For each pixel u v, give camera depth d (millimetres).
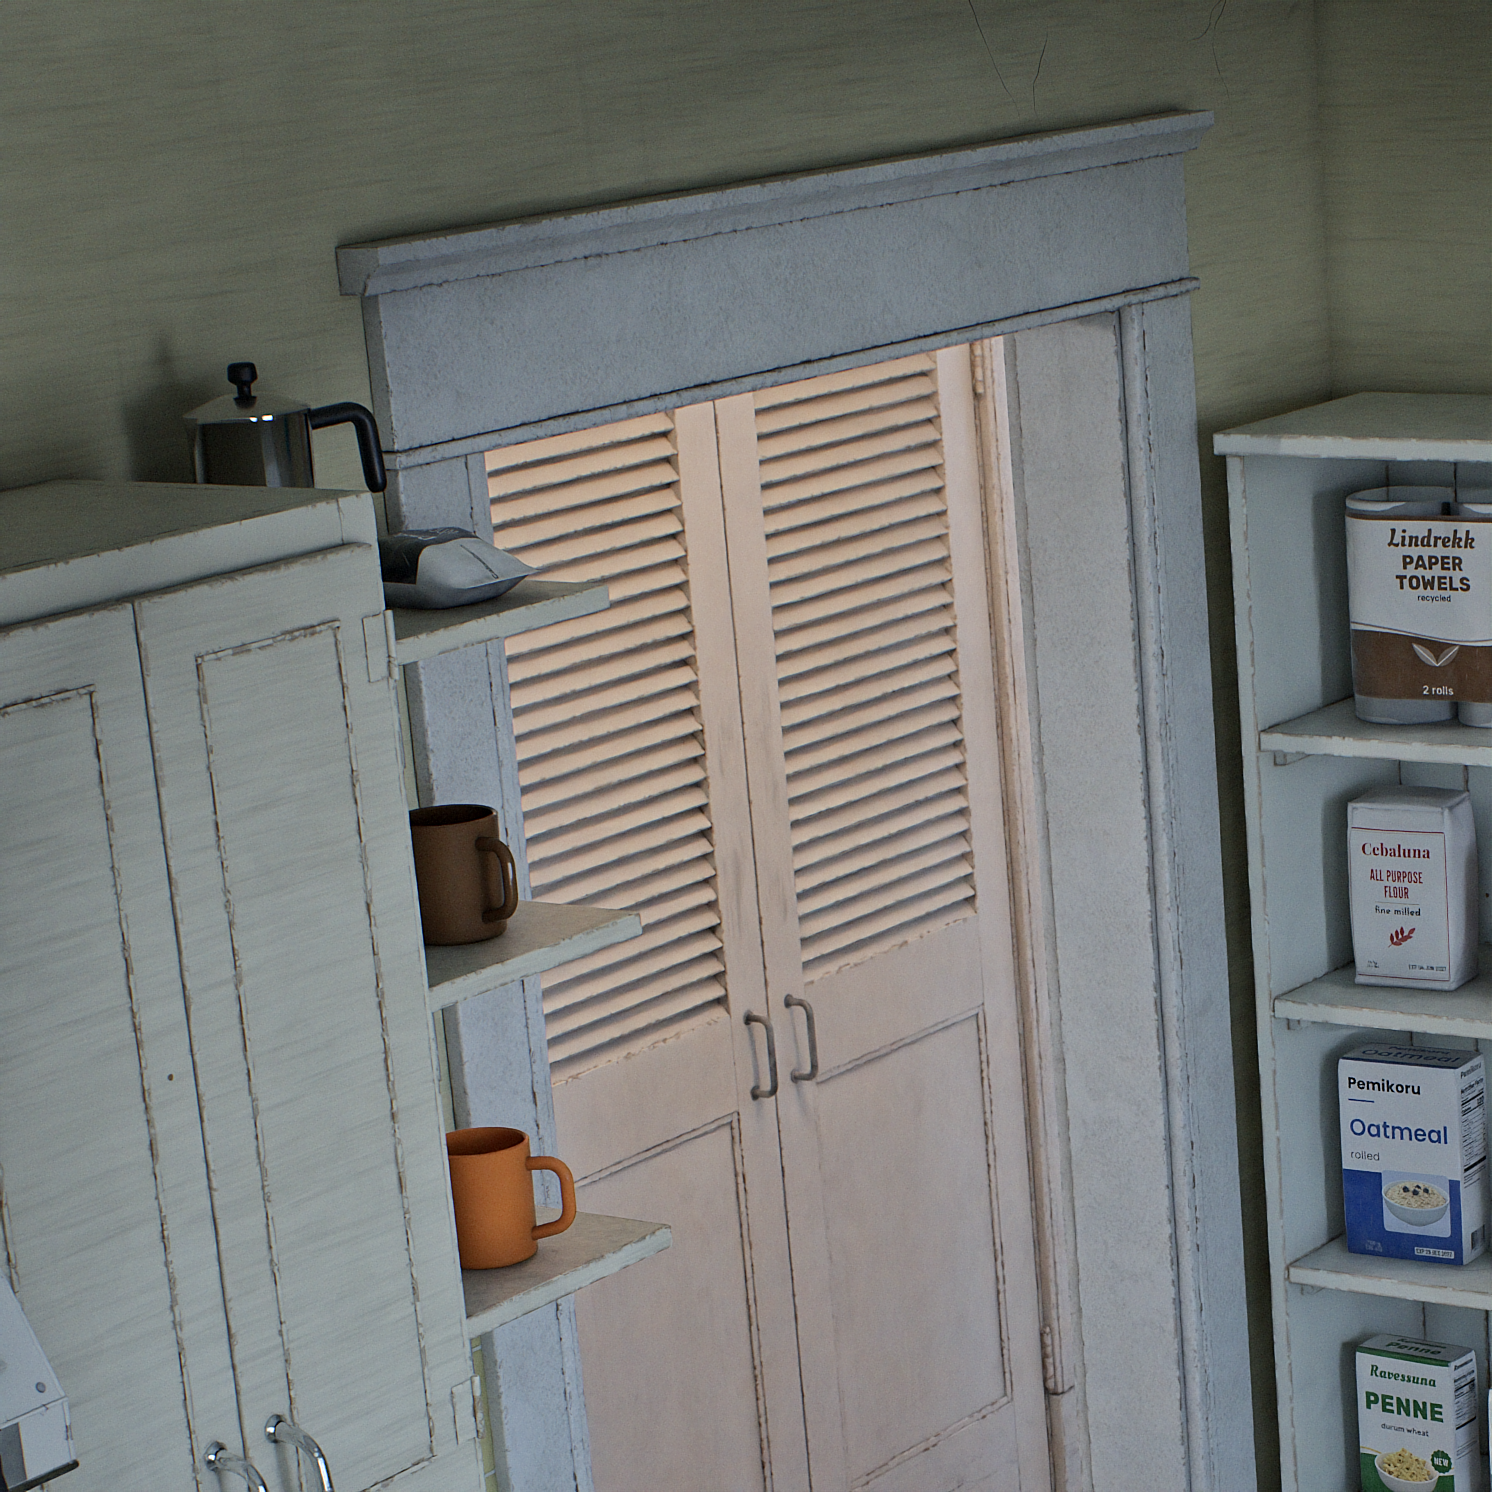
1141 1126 4616
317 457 3434
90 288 3216
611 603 5913
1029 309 4187
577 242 3614
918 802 6559
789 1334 6409
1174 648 4472
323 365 3427
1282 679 4531
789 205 3842
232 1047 2975
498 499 5698
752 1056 6256
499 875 3445
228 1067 2974
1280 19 4538
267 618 2955
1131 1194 4649
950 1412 6796
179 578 2910
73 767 2824
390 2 3442
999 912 6735
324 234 3412
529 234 3544
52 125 3168
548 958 3425
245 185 3335
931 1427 6757
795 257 3876
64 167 3182
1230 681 4609
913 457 6432
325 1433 3097
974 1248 6799
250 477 3206
